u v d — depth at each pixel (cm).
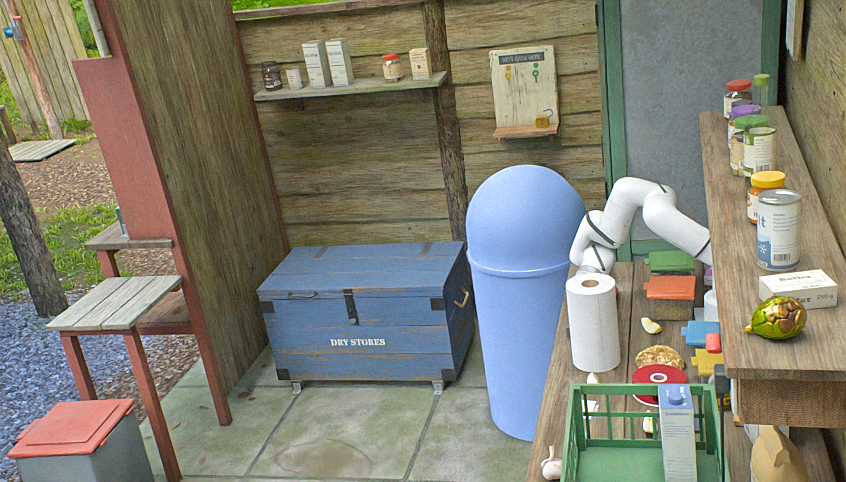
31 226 508.5
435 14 391.7
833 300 151.3
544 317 327.6
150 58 344.3
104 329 331.8
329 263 408.8
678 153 278.4
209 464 368.7
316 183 442.5
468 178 422.8
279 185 447.7
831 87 190.9
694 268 261.6
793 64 253.1
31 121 939.2
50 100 902.5
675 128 275.3
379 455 356.9
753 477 177.6
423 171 426.8
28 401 440.8
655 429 199.8
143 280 363.4
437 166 424.2
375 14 400.4
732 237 181.1
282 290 389.8
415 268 390.6
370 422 378.7
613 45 268.0
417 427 370.6
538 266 319.3
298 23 410.3
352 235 450.8
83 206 709.4
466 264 439.8
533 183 319.6
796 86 245.5
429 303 375.8
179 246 357.7
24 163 850.8
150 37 345.0
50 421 330.0
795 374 137.5
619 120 277.0
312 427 381.6
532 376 338.3
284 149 438.6
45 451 313.7
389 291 378.0
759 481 172.7
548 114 396.4
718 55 263.8
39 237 514.2
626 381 228.4
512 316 329.7
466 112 409.1
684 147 277.2
